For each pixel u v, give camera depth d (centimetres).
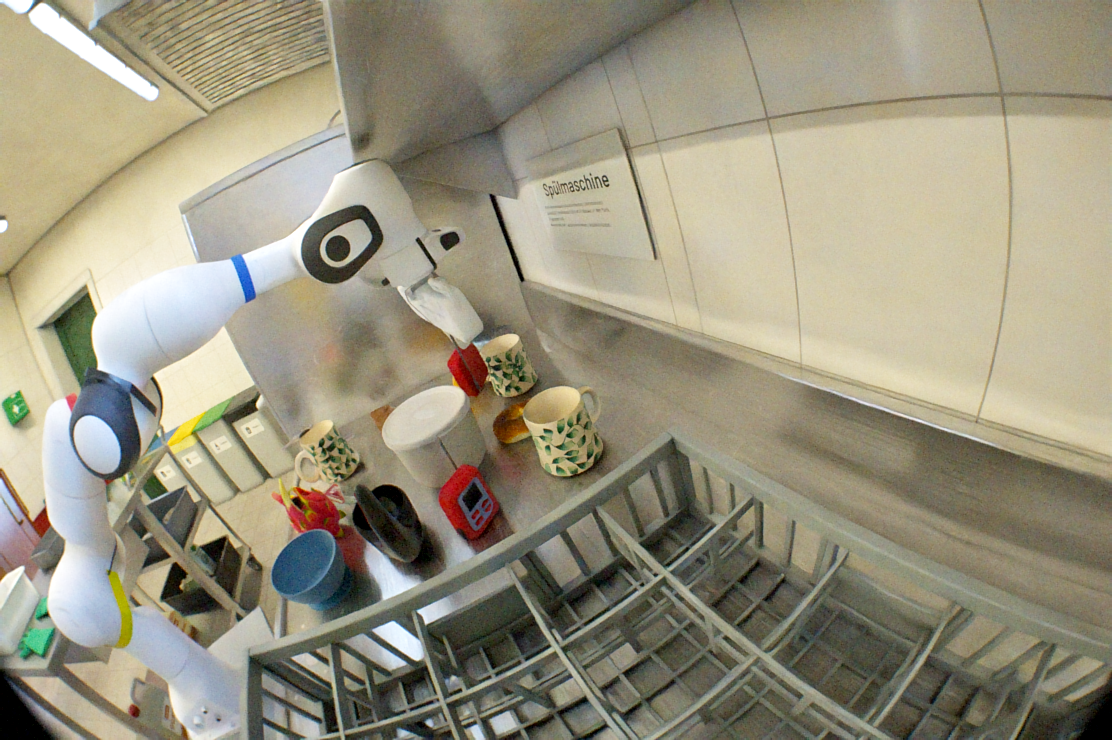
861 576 18.2
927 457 22.5
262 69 107.0
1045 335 12.8
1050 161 9.9
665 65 35.6
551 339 95.3
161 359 28.7
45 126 60.3
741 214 36.4
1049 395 12.5
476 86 38.6
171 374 204.4
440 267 92.2
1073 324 10.4
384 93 28.4
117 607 15.1
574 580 33.1
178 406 208.1
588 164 54.6
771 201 32.6
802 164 28.1
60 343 147.1
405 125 43.4
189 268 32.6
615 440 55.2
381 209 47.0
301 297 77.1
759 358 40.5
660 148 42.1
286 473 221.6
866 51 18.8
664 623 27.3
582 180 57.8
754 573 28.7
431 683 24.1
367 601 35.9
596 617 29.5
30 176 68.8
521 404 68.2
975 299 18.1
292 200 73.3
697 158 38.2
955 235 18.4
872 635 17.0
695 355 48.8
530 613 30.3
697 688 20.0
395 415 59.2
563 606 32.0
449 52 25.4
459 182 77.0
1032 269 13.2
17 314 98.3
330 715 18.9
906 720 8.1
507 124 73.0
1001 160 13.3
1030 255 13.1
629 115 43.8
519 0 20.3
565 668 24.4
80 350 163.7
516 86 45.5
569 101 52.6
